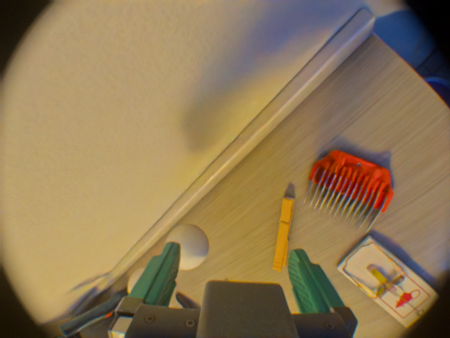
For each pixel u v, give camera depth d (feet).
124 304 0.333
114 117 0.357
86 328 1.305
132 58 0.287
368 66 0.597
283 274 0.811
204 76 0.410
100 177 0.471
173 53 0.323
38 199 0.392
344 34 0.539
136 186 0.615
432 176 0.538
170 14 0.266
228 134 0.704
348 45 0.547
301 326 0.281
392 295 0.595
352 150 0.649
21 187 0.337
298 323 0.287
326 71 0.613
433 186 0.538
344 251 0.687
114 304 1.292
